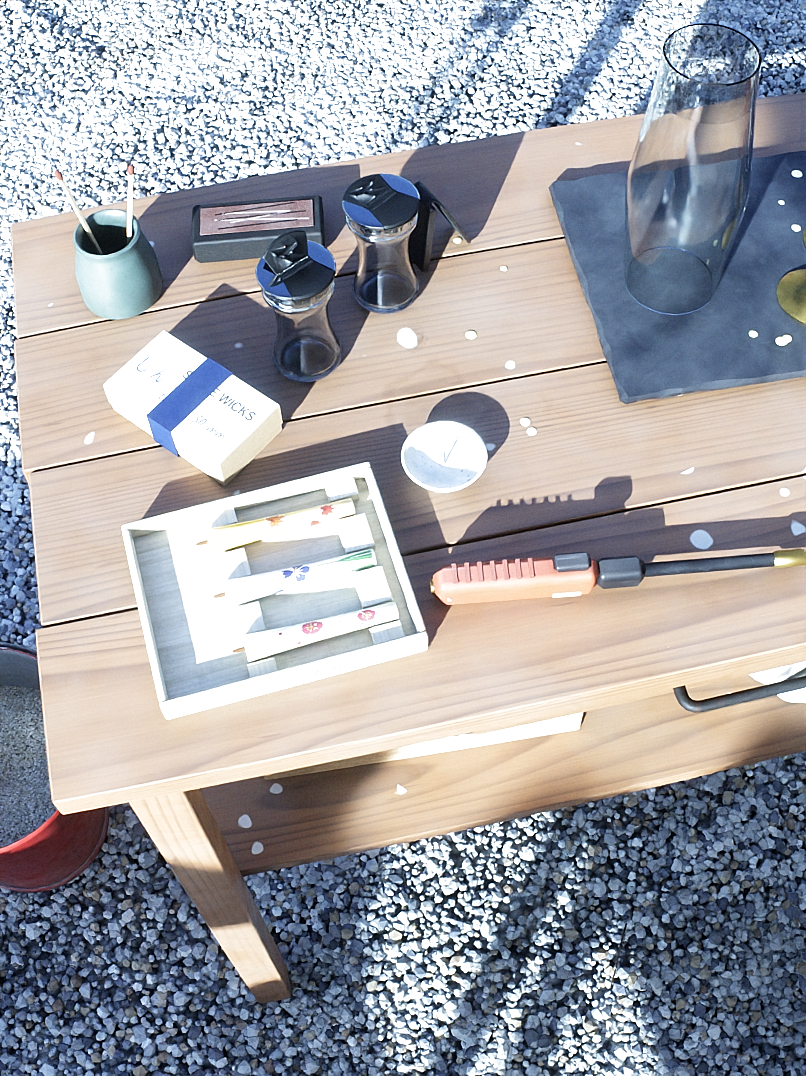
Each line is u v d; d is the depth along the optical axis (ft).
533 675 2.770
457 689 2.757
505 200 3.458
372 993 4.961
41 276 3.362
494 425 3.092
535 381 3.154
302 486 2.953
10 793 4.781
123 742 2.709
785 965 4.931
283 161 7.146
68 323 3.279
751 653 2.784
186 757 2.691
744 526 2.942
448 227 3.412
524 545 2.928
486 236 3.394
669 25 7.683
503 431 3.083
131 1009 4.890
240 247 3.316
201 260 3.344
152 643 2.752
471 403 3.125
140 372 3.068
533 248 3.370
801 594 2.852
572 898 5.135
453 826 4.030
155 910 5.077
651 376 3.112
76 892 5.134
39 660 2.809
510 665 2.783
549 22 7.695
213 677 2.760
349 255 3.369
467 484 2.951
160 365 3.077
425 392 3.148
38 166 7.193
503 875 5.189
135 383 3.052
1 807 4.725
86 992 4.909
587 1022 4.836
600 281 3.263
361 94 7.413
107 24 7.819
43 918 5.122
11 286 6.746
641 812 5.254
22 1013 4.873
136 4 7.889
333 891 5.119
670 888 5.095
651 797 5.289
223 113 7.362
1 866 4.643
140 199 3.492
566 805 4.088
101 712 2.744
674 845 5.183
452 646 2.808
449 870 5.155
